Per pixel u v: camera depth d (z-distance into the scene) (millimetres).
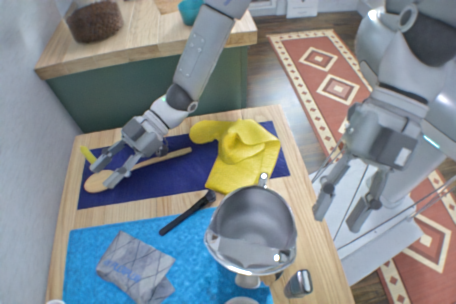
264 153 651
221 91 744
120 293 479
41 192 543
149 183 619
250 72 1918
